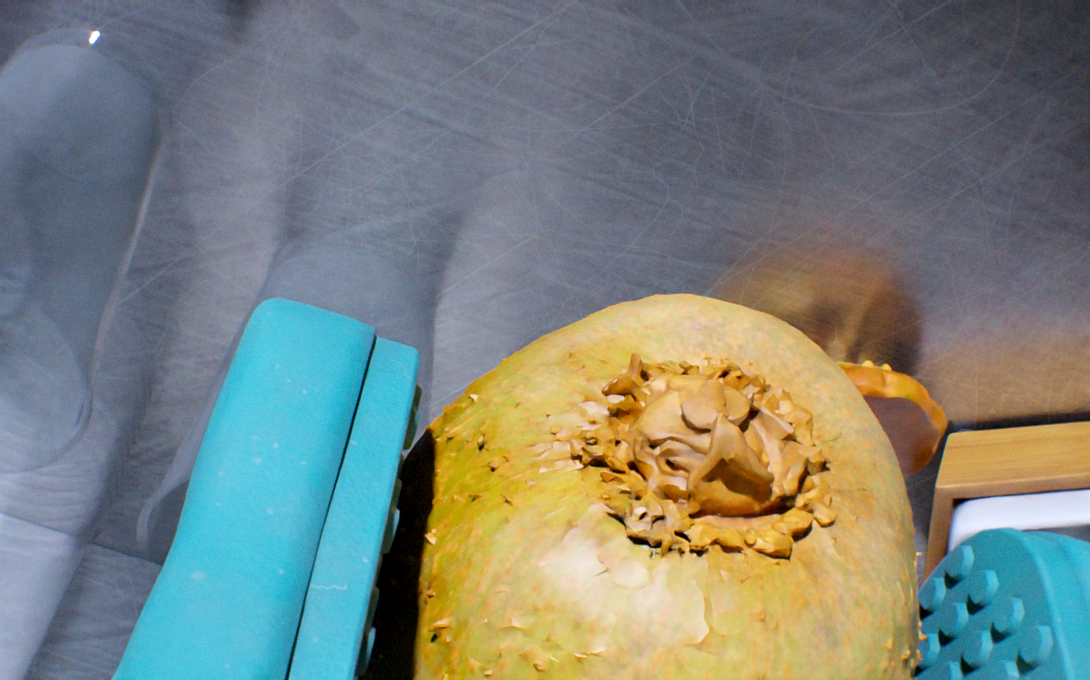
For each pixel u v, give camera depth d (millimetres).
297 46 341
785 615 70
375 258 395
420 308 409
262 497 64
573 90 346
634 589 69
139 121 362
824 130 349
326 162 369
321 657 58
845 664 72
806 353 85
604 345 83
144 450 472
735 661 68
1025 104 336
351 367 72
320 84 350
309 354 72
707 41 332
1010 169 353
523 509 73
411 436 74
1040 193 358
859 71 334
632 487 73
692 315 85
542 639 69
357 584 62
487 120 355
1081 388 414
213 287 408
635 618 68
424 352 423
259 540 61
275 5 332
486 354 422
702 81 341
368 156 367
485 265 394
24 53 346
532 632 69
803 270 386
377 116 356
